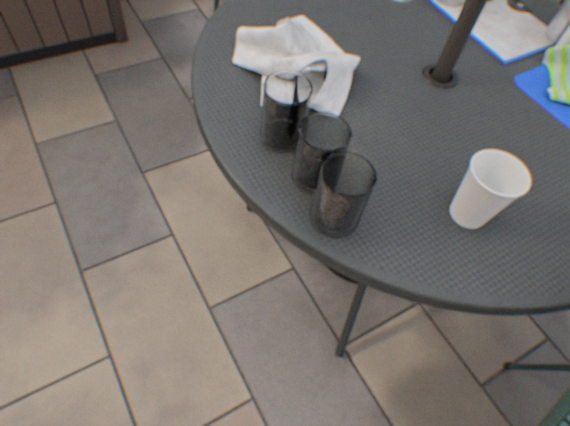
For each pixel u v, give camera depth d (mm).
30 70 1840
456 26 826
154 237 1458
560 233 727
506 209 745
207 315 1328
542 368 1197
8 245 1391
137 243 1440
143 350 1252
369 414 1216
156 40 2032
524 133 856
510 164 666
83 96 1786
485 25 1049
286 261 1457
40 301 1301
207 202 1557
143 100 1807
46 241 1411
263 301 1371
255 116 809
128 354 1242
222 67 877
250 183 722
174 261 1417
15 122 1675
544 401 1284
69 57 1909
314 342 1314
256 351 1282
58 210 1483
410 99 879
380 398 1243
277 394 1222
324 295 1402
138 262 1402
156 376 1217
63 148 1628
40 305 1295
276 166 747
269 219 695
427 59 959
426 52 973
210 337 1292
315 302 1392
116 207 1508
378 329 1357
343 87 832
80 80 1836
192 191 1577
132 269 1387
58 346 1235
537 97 920
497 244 702
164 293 1353
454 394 1270
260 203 701
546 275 679
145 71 1907
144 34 2048
